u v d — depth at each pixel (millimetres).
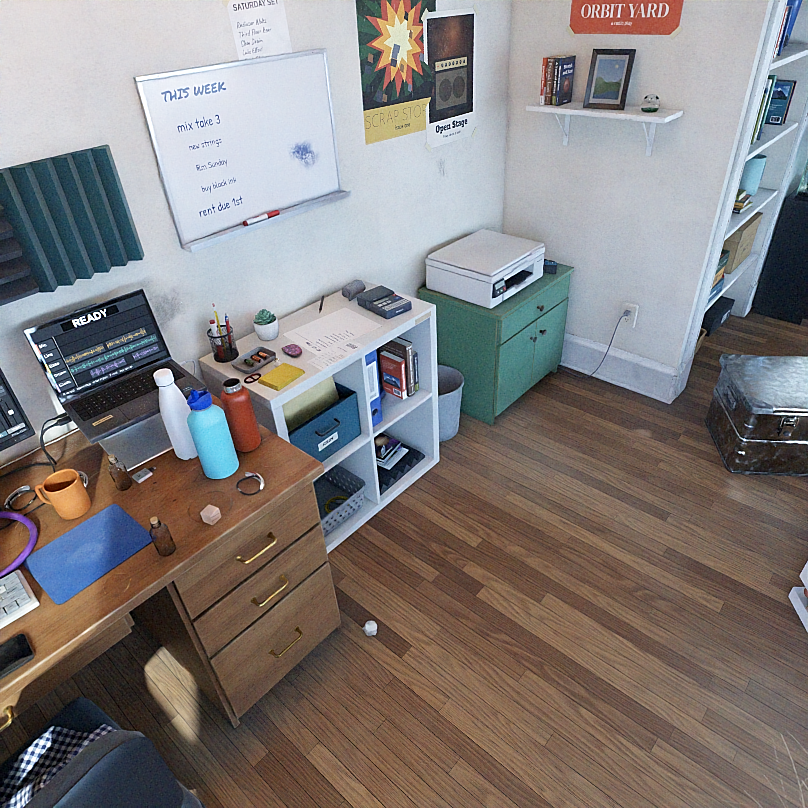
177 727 1713
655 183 2434
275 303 2112
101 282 1621
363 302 2144
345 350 1917
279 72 1778
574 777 1551
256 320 1970
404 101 2219
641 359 2863
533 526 2275
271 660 1684
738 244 2998
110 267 1599
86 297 1605
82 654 1174
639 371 2898
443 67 2307
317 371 1827
